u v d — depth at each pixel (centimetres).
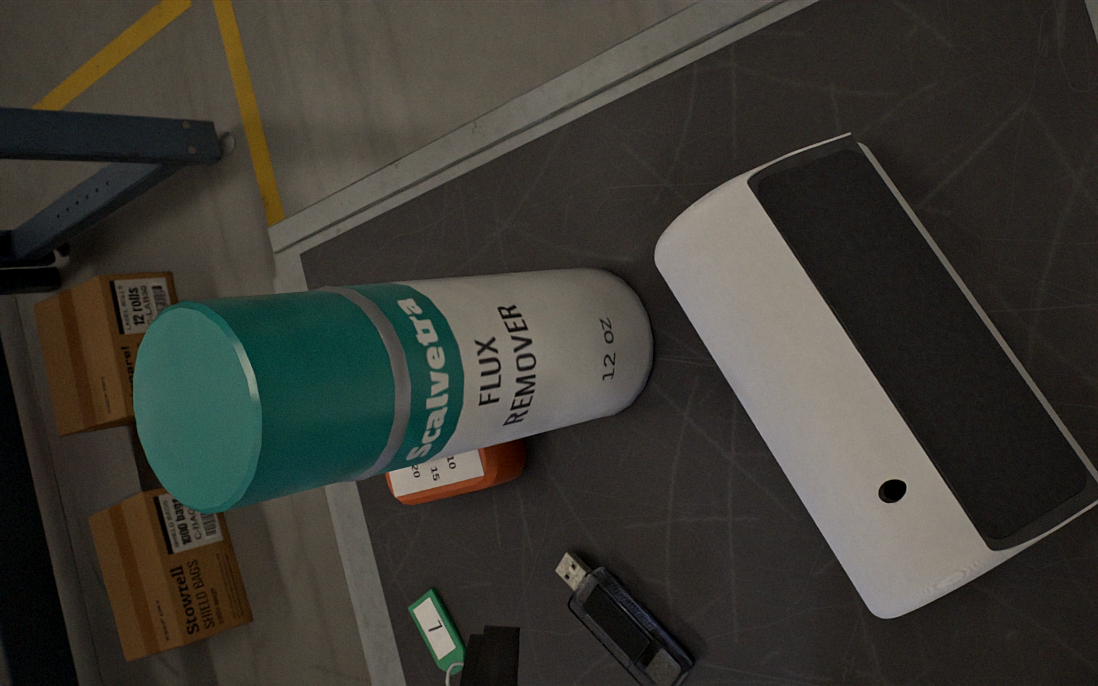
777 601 43.9
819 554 42.6
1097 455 36.2
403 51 180.7
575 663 50.6
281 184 202.6
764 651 44.5
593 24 157.5
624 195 46.5
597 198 47.4
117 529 218.3
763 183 36.8
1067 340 36.4
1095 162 35.4
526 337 39.8
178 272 224.9
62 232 227.7
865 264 36.5
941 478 33.6
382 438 34.8
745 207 36.5
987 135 37.4
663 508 46.8
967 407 35.0
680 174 44.8
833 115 40.6
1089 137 35.5
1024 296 37.1
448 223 52.8
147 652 215.9
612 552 48.7
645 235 46.1
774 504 43.6
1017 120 36.7
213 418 31.9
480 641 15.6
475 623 54.3
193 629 210.3
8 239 241.0
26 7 251.2
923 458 33.8
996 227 37.5
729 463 44.7
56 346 225.9
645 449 47.1
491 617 53.6
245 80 205.9
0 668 290.8
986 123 37.4
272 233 61.0
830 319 35.2
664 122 45.0
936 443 34.0
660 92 45.0
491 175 50.9
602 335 43.4
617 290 45.7
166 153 197.4
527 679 52.5
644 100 45.5
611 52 46.3
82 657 263.9
